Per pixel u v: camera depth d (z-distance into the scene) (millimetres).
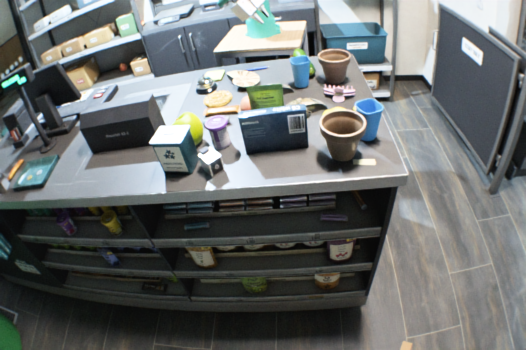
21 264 1312
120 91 1334
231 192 789
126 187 840
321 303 1263
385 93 2489
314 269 1074
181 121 863
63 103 1138
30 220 1165
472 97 1692
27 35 2108
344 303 1263
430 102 2476
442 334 1167
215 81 1221
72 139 1103
